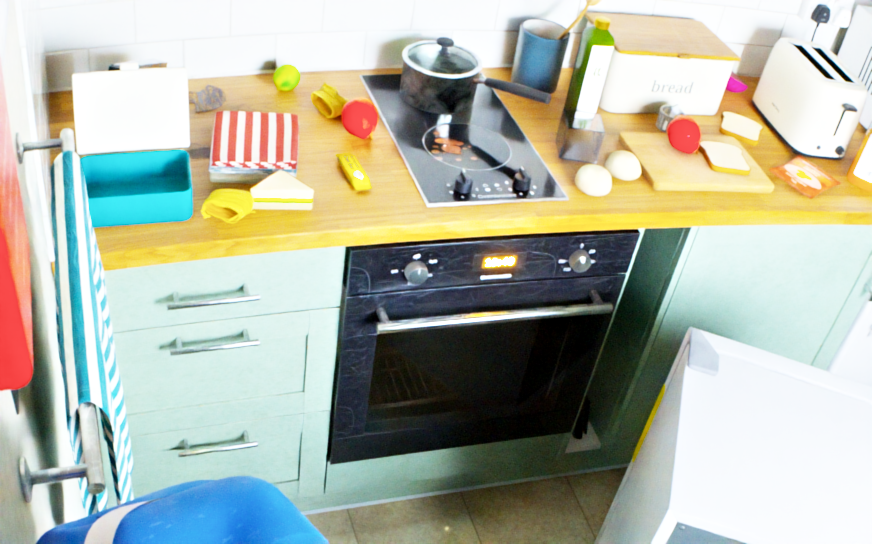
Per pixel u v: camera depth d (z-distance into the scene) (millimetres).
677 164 1931
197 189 1707
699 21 2107
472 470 2384
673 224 1871
